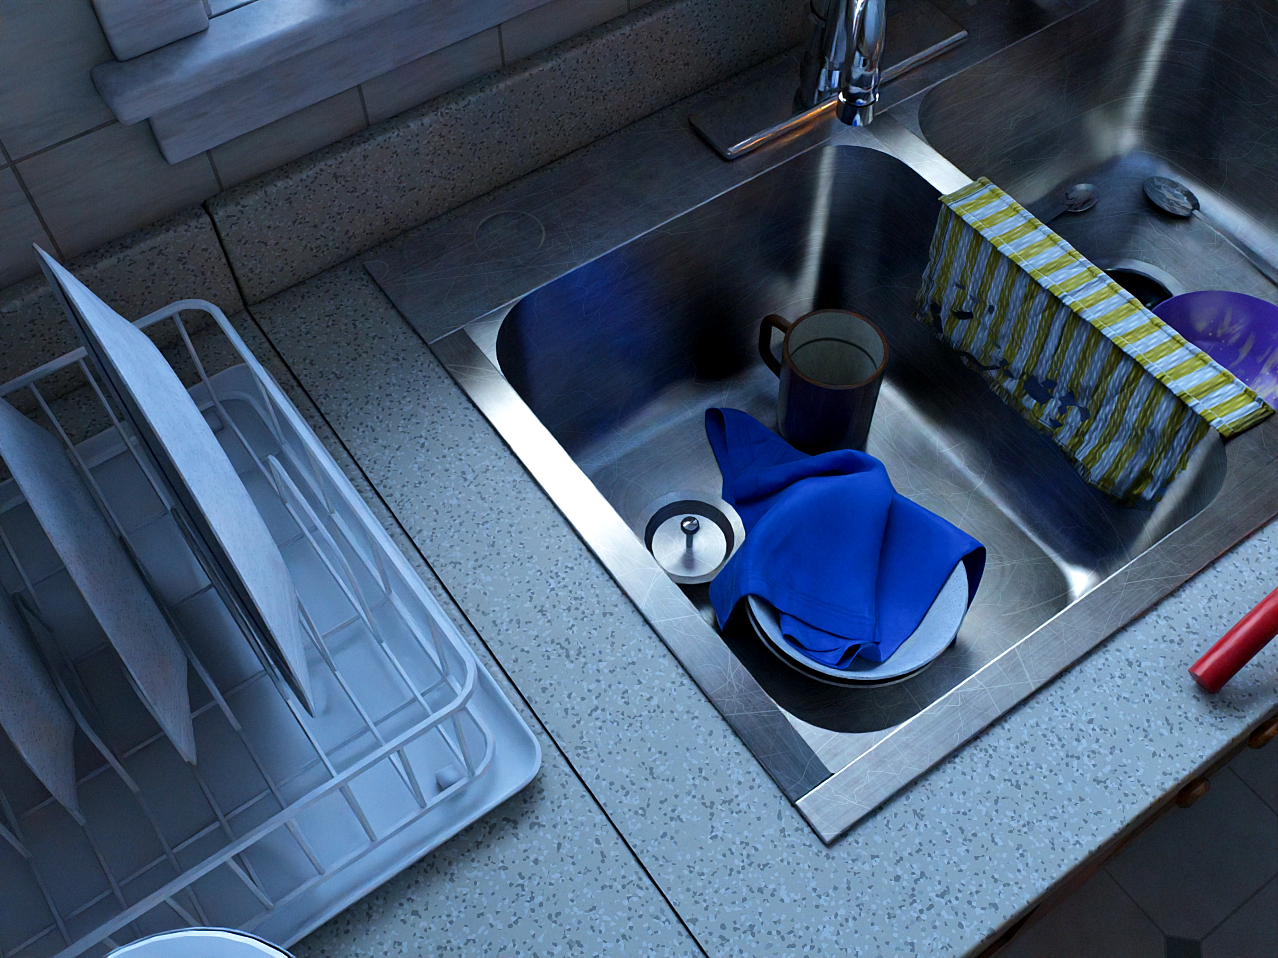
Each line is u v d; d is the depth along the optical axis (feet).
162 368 1.863
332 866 2.164
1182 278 3.805
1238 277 3.802
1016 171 3.875
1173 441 2.840
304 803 1.927
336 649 2.446
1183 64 3.843
